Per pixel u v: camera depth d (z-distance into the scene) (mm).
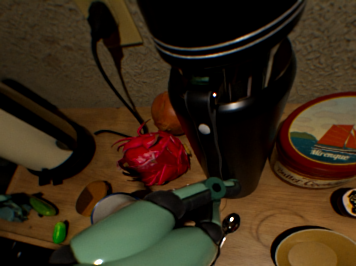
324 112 200
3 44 277
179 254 54
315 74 239
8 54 295
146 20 66
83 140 343
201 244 61
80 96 368
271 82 85
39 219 358
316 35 197
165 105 250
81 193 322
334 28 188
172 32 62
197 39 62
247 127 104
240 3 52
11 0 215
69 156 326
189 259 56
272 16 58
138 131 226
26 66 313
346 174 192
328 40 199
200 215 83
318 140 196
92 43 204
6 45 278
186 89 82
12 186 395
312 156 194
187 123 110
